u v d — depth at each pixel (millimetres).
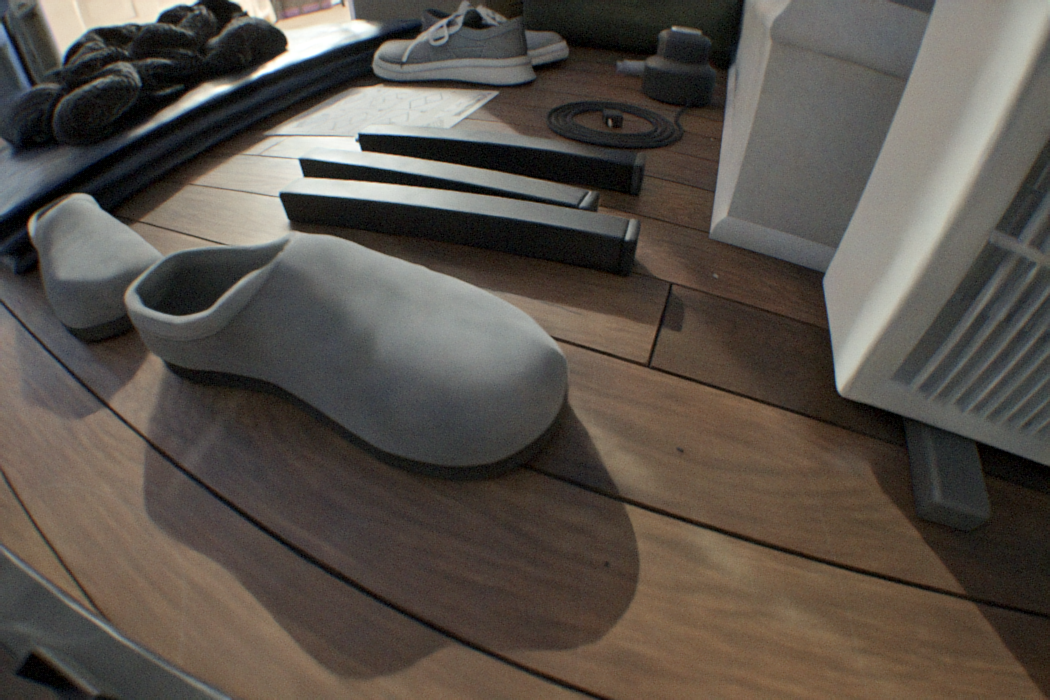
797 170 282
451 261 318
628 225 300
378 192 333
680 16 747
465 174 350
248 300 186
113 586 154
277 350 196
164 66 481
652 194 391
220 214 388
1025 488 177
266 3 1853
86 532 170
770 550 175
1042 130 90
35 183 338
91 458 201
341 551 178
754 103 282
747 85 373
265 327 191
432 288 212
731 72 752
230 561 170
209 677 135
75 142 389
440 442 180
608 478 203
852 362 194
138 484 192
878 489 190
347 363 183
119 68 418
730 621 155
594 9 796
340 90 685
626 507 193
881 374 183
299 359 191
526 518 190
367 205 329
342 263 199
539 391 186
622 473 205
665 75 569
